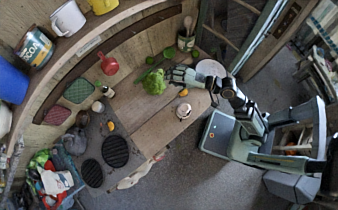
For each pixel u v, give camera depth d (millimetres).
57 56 185
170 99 640
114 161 538
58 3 150
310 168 178
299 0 274
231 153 676
